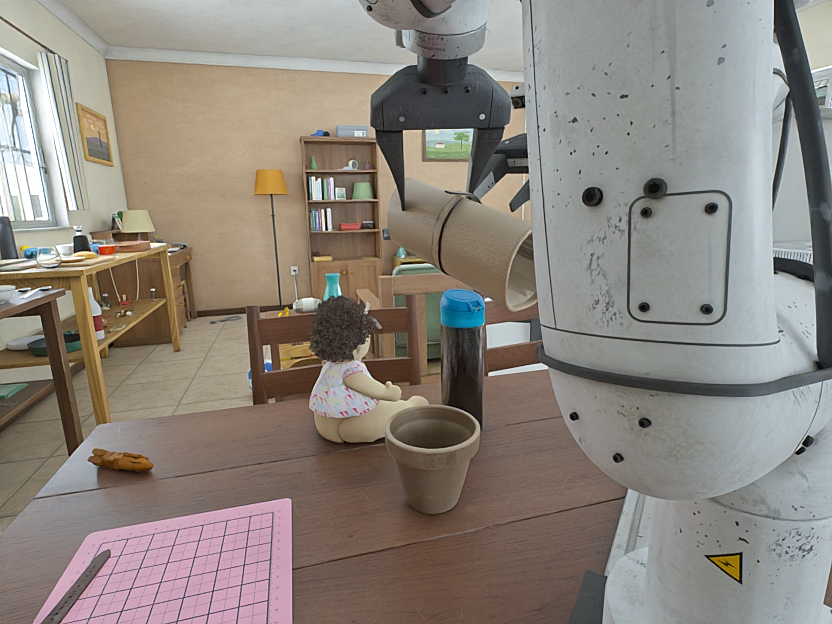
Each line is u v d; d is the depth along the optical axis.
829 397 0.164
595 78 0.136
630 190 0.133
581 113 0.142
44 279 2.020
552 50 0.149
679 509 0.235
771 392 0.130
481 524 0.508
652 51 0.125
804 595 0.212
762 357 0.129
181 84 4.349
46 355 2.146
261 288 4.927
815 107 0.163
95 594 0.422
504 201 5.473
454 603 0.408
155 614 0.399
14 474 1.954
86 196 3.232
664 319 0.133
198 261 4.705
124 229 3.606
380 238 4.871
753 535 0.210
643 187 0.129
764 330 0.128
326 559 0.462
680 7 0.120
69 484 0.599
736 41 0.117
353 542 0.485
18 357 2.142
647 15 0.124
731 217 0.122
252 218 4.760
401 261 4.809
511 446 0.672
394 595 0.418
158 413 2.520
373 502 0.550
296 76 4.599
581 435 0.170
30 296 1.713
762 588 0.213
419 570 0.446
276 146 4.681
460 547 0.475
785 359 0.142
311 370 1.030
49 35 3.168
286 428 0.741
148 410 2.561
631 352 0.141
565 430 0.716
